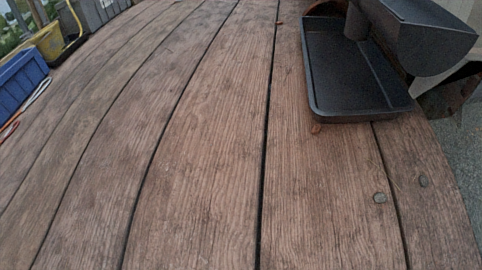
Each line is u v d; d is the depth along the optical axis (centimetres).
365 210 22.4
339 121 35.0
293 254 17.7
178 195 23.1
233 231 19.9
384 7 16.0
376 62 48.5
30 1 34.3
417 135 32.7
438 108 41.5
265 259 16.9
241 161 29.5
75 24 67.0
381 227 19.7
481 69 22.9
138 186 22.5
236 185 25.9
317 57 54.1
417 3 23.8
